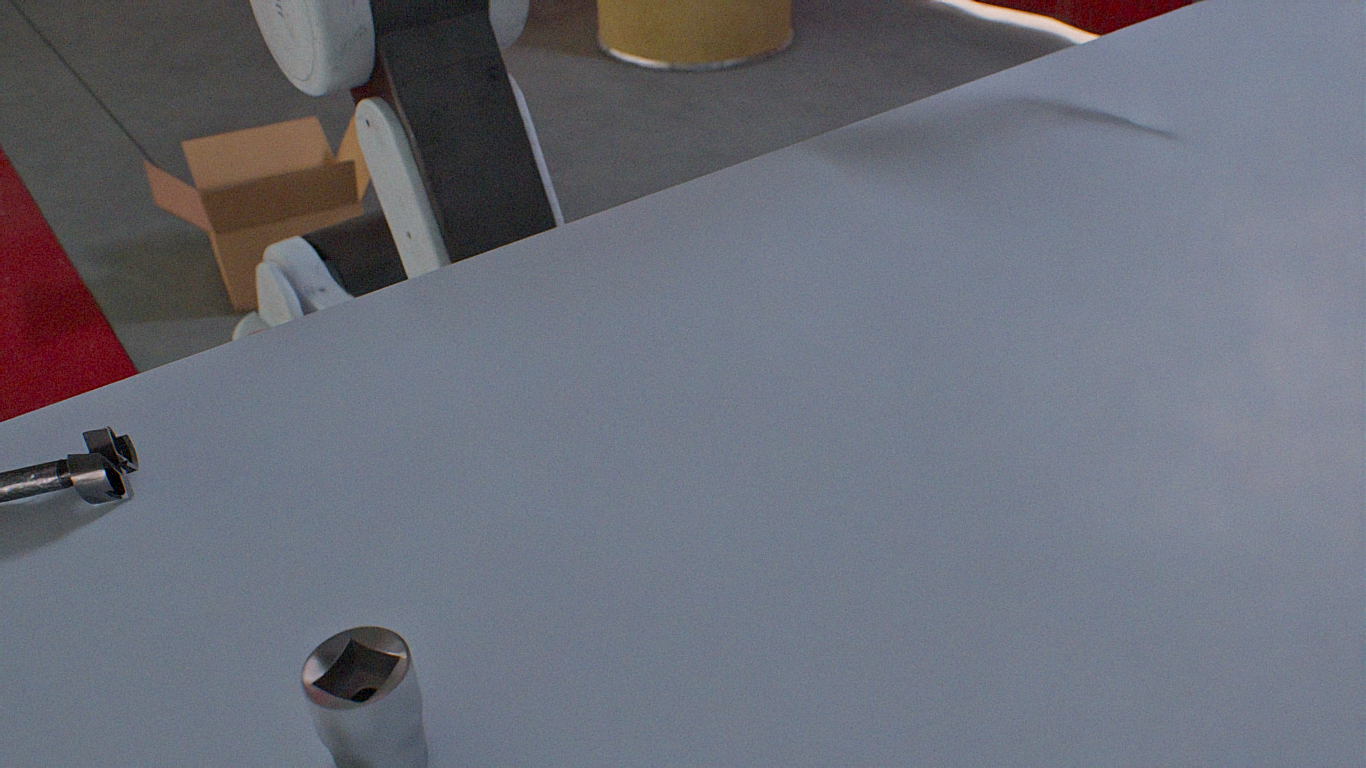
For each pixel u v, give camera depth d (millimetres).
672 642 367
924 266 571
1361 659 355
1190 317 525
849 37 3181
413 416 473
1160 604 377
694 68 2975
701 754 331
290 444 459
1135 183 646
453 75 924
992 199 632
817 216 620
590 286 561
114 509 428
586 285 562
